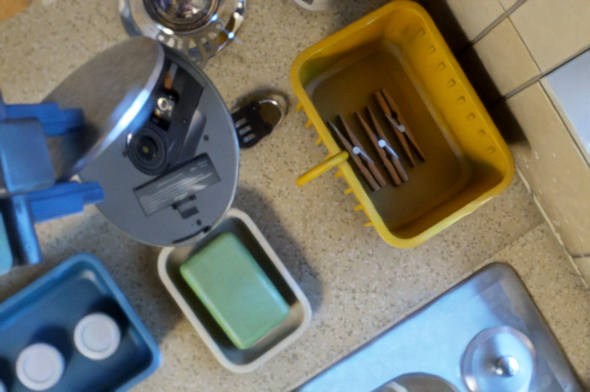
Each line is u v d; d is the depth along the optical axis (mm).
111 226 802
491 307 867
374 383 835
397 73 871
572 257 892
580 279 892
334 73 857
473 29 811
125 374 784
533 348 866
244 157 835
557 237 889
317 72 845
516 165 884
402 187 860
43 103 485
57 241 791
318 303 835
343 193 851
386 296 849
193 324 792
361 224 851
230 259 792
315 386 822
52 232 791
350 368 831
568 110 744
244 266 794
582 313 888
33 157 418
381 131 851
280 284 823
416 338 848
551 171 825
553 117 764
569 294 888
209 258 788
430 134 871
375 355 837
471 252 871
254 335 790
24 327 773
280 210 837
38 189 425
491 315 866
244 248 799
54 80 805
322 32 863
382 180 846
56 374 759
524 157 862
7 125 406
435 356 850
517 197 887
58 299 782
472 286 864
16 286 779
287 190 840
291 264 833
